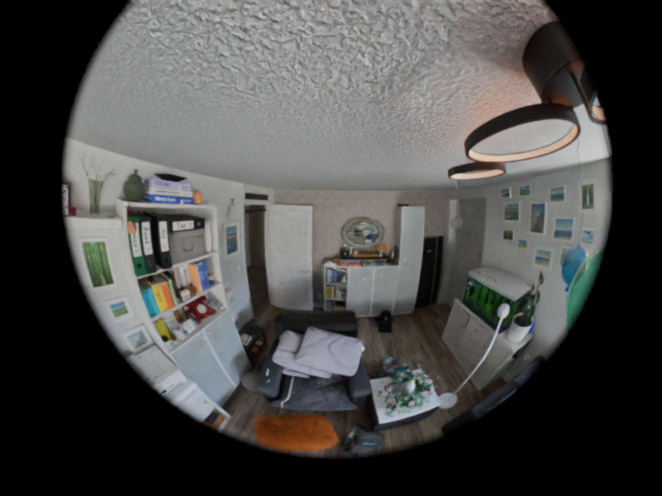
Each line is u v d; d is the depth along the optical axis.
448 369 0.695
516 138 0.286
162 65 0.100
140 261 0.330
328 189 2.511
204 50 0.116
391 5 0.088
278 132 0.414
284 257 2.455
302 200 2.759
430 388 0.381
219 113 0.281
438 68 0.163
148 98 0.145
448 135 0.377
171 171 0.810
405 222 2.307
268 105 0.280
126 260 0.263
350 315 1.310
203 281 0.805
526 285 0.560
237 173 1.093
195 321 0.612
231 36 0.112
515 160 0.253
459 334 0.988
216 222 1.053
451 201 2.430
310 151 0.592
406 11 0.091
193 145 0.448
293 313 1.289
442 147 0.475
